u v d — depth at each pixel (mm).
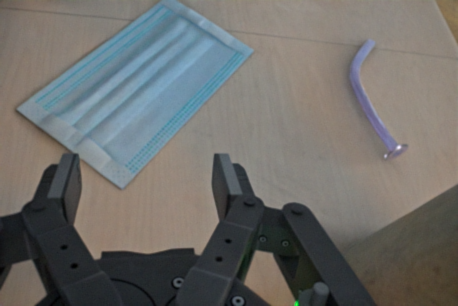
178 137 293
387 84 372
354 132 333
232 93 325
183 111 305
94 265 116
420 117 359
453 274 156
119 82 304
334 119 335
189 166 283
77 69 303
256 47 358
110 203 257
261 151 303
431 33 430
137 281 119
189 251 134
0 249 137
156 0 361
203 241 258
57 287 112
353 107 347
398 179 318
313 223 150
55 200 152
